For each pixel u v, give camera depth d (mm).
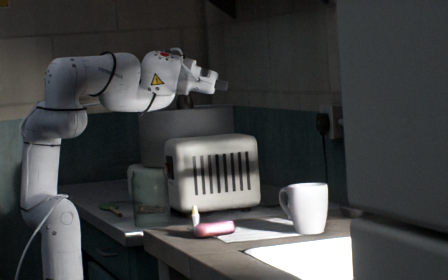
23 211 2394
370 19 1192
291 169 3364
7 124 3918
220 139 2935
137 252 2794
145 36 4041
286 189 2456
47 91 2310
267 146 3555
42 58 3942
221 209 2947
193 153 2905
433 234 1138
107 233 2965
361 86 1229
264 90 3541
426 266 1116
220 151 2925
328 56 3023
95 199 3481
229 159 2933
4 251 3935
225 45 3890
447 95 1046
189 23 4084
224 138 2941
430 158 1089
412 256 1144
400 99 1140
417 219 1128
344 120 1281
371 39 1194
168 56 2426
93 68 2328
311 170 3209
